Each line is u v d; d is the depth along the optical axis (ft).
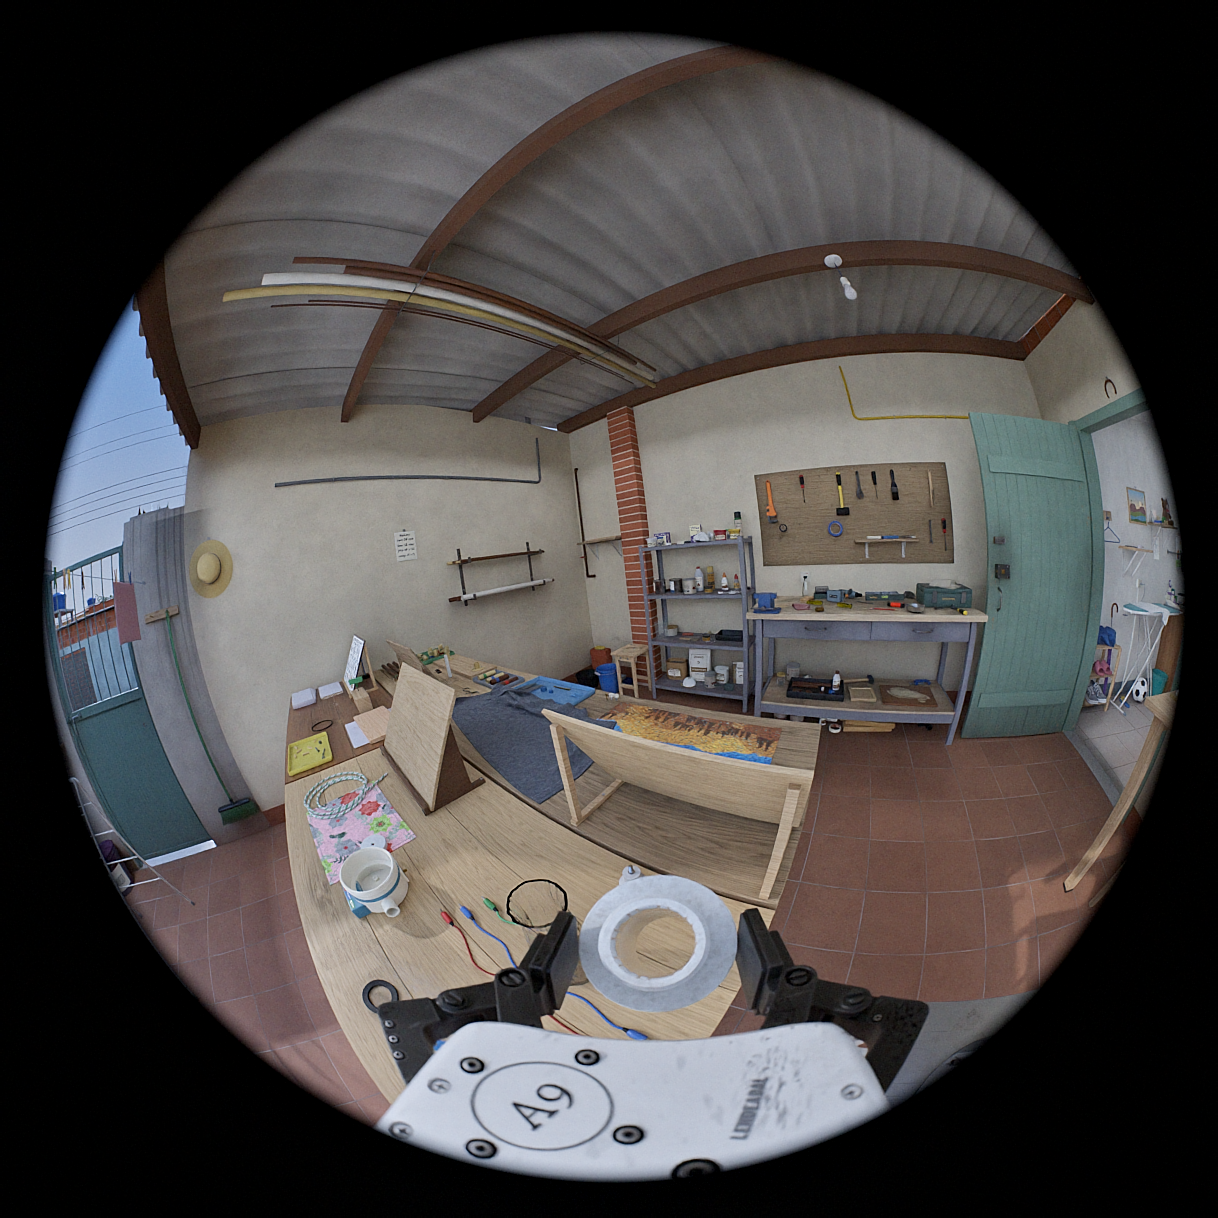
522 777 2.451
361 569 5.705
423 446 6.655
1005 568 2.971
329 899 0.905
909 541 5.412
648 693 9.891
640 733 3.022
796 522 7.097
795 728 2.614
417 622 6.854
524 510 9.432
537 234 2.300
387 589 6.232
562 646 10.804
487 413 7.410
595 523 10.917
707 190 1.606
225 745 2.775
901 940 1.262
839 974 1.291
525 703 3.675
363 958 0.621
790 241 2.260
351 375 3.971
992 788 2.348
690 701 8.961
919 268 1.642
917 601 5.070
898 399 4.683
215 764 2.448
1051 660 2.246
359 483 5.473
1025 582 2.708
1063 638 1.987
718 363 6.976
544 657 10.159
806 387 6.041
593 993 0.714
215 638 2.909
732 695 7.946
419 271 1.885
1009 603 3.042
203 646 2.651
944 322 2.691
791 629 6.016
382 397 5.408
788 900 2.609
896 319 3.358
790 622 6.006
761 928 0.234
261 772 3.363
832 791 4.306
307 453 4.332
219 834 1.937
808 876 2.864
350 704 4.060
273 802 3.406
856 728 5.715
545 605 10.199
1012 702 2.981
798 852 3.337
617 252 2.967
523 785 2.342
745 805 1.492
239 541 3.329
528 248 2.591
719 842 1.580
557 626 10.621
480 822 1.908
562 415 10.248
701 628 9.349
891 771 4.146
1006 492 2.712
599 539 10.208
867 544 5.932
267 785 3.402
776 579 7.757
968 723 3.787
